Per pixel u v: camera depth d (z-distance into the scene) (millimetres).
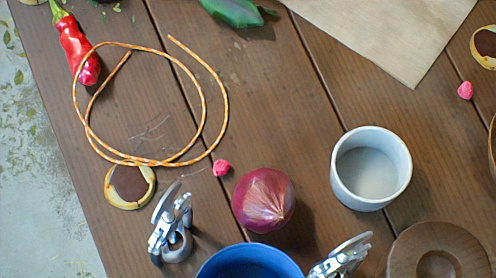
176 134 1028
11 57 1973
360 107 1049
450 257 933
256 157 1023
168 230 882
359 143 1020
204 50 1064
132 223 991
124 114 1033
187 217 947
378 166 1022
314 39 1076
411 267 919
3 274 1814
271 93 1050
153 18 1076
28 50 1054
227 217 998
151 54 1060
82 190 1001
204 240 988
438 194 1018
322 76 1060
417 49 1073
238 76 1055
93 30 1067
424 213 1010
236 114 1039
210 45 1067
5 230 1844
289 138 1033
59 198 1872
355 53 1072
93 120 1029
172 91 1045
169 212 843
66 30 1036
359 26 1081
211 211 1000
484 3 1103
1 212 1856
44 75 1045
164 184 1008
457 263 928
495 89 1065
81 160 1012
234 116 1038
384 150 1021
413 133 1042
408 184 1021
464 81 1067
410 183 1021
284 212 935
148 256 980
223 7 1053
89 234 1850
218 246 987
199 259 981
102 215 992
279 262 940
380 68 1067
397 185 1008
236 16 1052
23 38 1059
